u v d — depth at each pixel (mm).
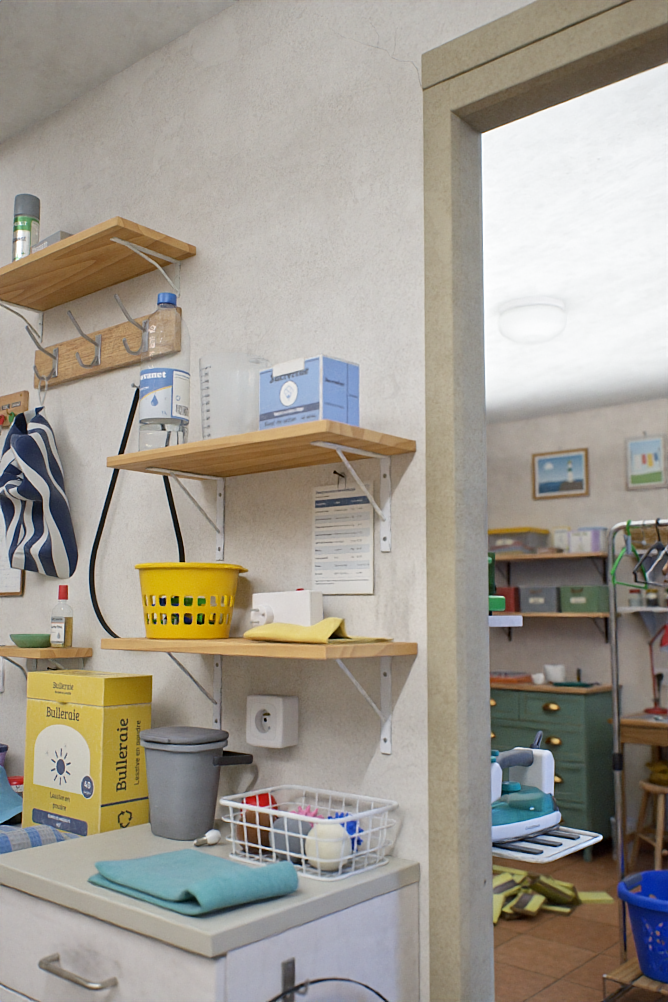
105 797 1613
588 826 4773
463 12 1463
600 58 1307
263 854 1415
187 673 1634
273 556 1628
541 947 3561
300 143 1675
